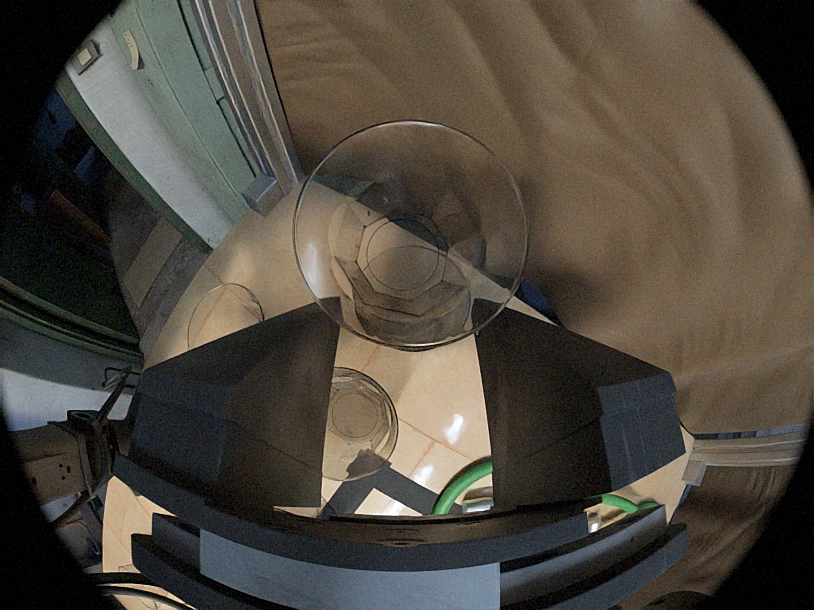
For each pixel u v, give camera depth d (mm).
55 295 452
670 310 169
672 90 57
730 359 125
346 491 237
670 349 206
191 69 260
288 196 333
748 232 63
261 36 132
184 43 196
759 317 84
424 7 101
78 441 87
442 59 134
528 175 169
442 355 284
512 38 92
